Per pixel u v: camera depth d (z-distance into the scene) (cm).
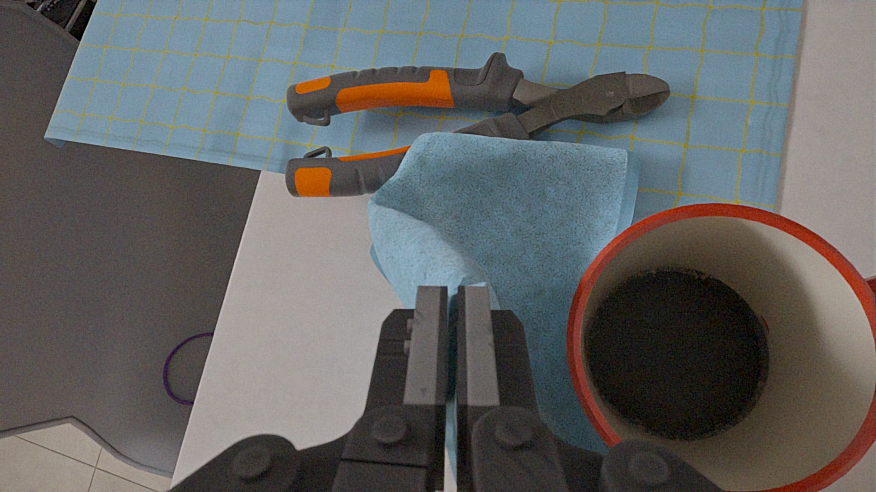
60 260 57.3
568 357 15.3
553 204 25.0
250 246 29.7
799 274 16.0
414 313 10.5
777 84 24.3
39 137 54.2
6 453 119.8
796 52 24.5
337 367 26.9
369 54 30.2
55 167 56.0
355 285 27.6
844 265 13.9
